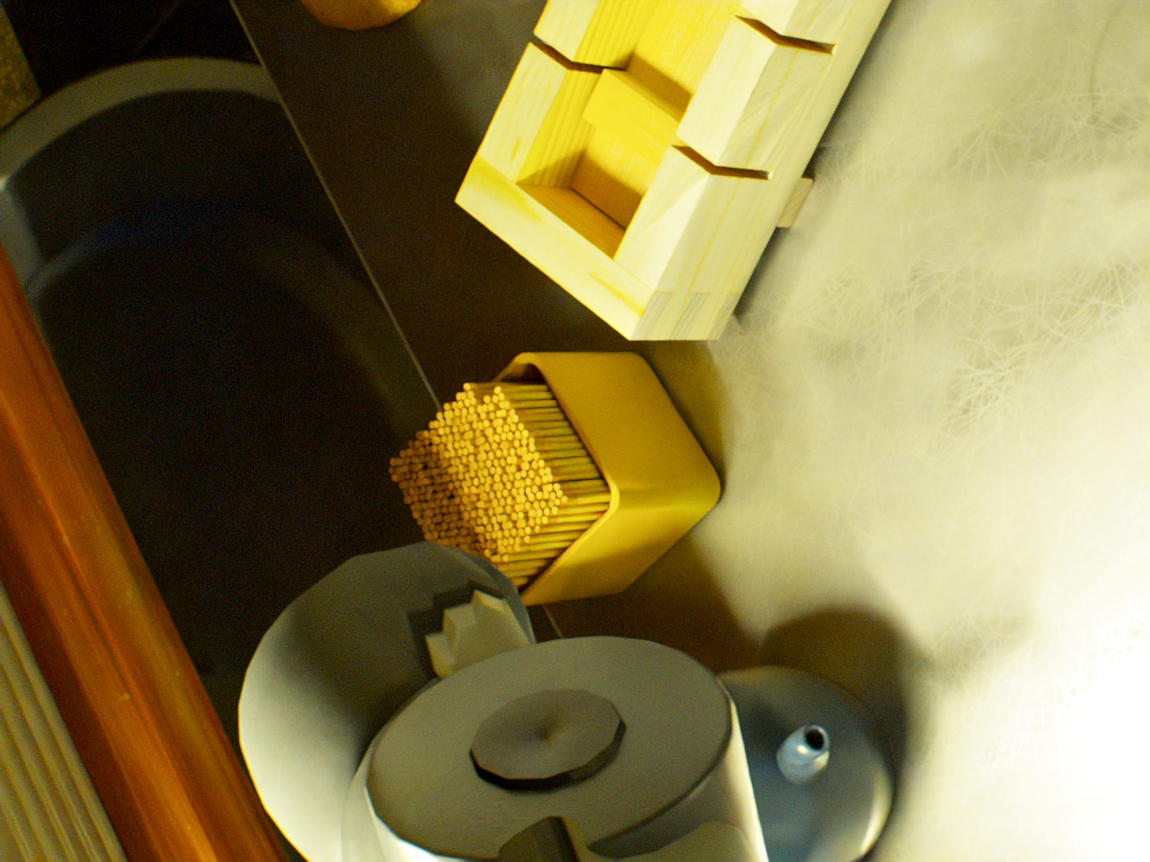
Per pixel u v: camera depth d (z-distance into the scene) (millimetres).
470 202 681
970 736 657
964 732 657
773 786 615
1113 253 638
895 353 670
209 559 1042
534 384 682
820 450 682
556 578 670
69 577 575
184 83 1091
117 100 1115
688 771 117
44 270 1139
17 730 560
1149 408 632
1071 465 643
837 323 680
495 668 127
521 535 653
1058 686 644
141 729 562
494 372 740
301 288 1039
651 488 667
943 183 664
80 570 574
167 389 1065
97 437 1084
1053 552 645
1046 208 648
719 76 640
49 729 568
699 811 116
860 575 675
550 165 682
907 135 670
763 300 692
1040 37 650
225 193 1081
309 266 1045
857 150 678
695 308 669
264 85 1061
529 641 145
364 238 768
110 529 588
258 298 1048
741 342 696
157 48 1345
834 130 681
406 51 760
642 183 680
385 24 762
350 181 771
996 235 656
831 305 681
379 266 764
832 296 681
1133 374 635
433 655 132
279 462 1031
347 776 127
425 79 756
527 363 675
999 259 655
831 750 635
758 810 611
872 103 675
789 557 686
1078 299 643
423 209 756
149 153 1106
